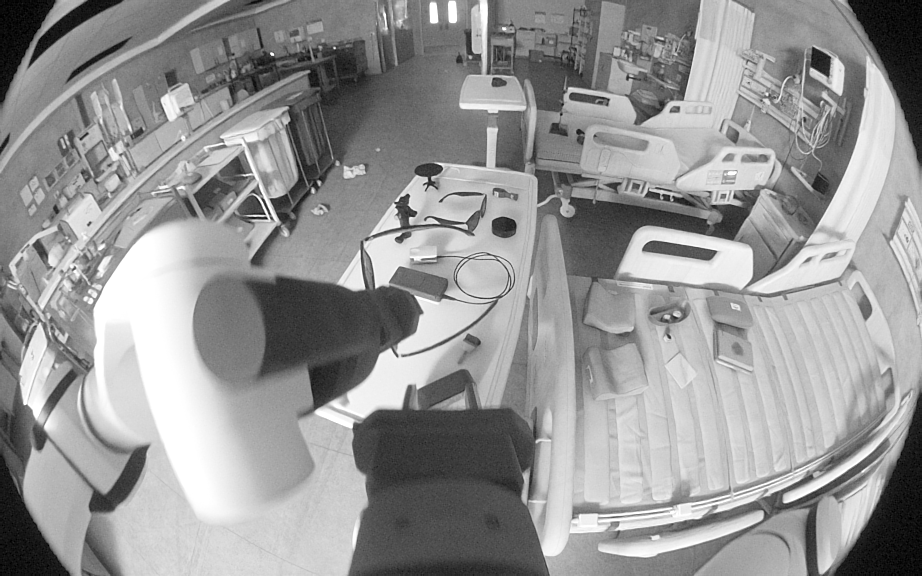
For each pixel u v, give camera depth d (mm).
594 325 936
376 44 6034
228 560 809
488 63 5835
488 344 582
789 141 1206
